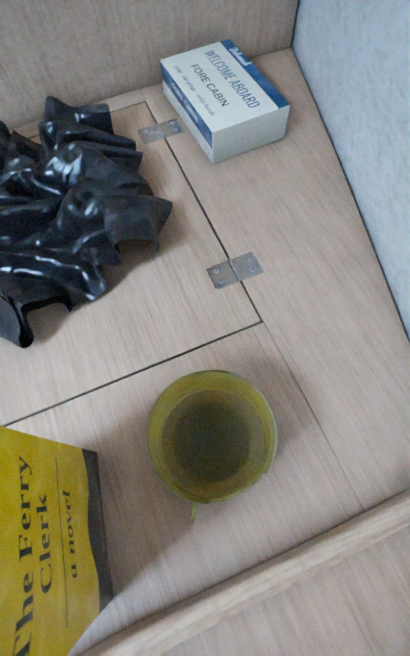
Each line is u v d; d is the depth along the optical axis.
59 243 0.403
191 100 0.433
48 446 0.228
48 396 0.347
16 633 0.158
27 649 0.165
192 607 0.256
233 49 0.472
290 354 0.357
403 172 0.334
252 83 0.443
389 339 0.361
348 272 0.391
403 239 0.352
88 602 0.234
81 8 0.413
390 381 0.344
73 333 0.372
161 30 0.463
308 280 0.389
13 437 0.189
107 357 0.361
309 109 0.491
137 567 0.291
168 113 0.494
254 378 0.349
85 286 0.380
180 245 0.411
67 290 0.384
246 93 0.436
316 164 0.452
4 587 0.154
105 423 0.336
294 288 0.386
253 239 0.411
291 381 0.347
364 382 0.345
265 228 0.416
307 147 0.463
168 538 0.299
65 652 0.196
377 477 0.312
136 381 0.351
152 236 0.359
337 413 0.334
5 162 0.427
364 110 0.383
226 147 0.440
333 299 0.379
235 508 0.306
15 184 0.411
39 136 0.443
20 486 0.184
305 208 0.426
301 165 0.452
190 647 0.305
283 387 0.345
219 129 0.414
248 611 0.313
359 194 0.424
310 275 0.391
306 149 0.462
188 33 0.479
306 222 0.418
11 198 0.400
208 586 0.284
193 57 0.467
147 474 0.318
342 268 0.393
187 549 0.295
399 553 0.327
